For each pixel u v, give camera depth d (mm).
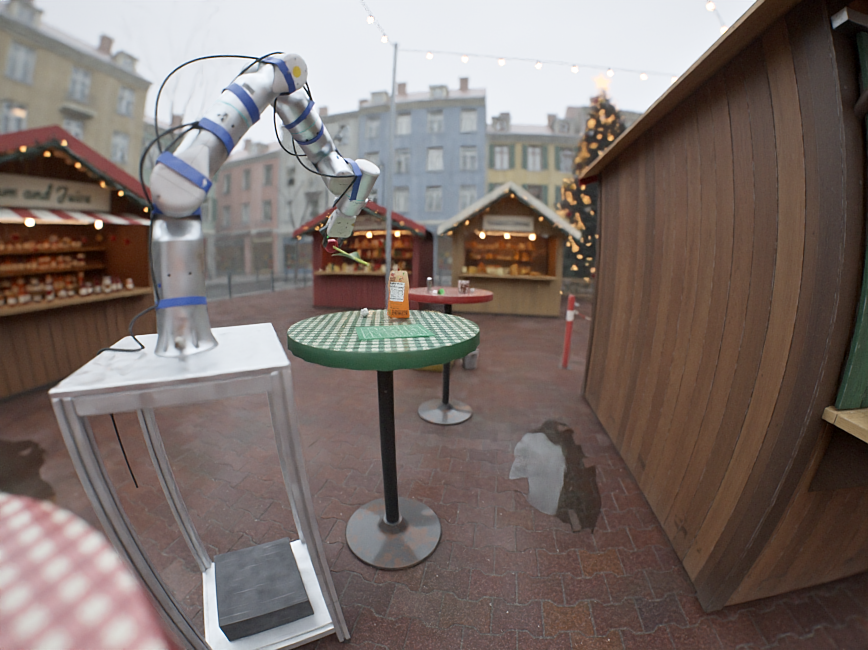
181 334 553
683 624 679
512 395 2959
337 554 1143
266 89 554
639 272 1818
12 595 79
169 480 731
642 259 1772
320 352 813
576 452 1963
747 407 806
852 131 375
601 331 2520
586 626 779
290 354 4037
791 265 640
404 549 1182
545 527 1323
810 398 535
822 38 357
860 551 527
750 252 830
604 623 775
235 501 1358
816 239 536
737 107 774
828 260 493
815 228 535
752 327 822
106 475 382
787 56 489
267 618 641
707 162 1032
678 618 709
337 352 796
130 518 1025
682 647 598
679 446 1203
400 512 1413
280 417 563
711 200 1042
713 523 838
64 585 105
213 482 1465
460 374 3534
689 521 987
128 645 91
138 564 390
